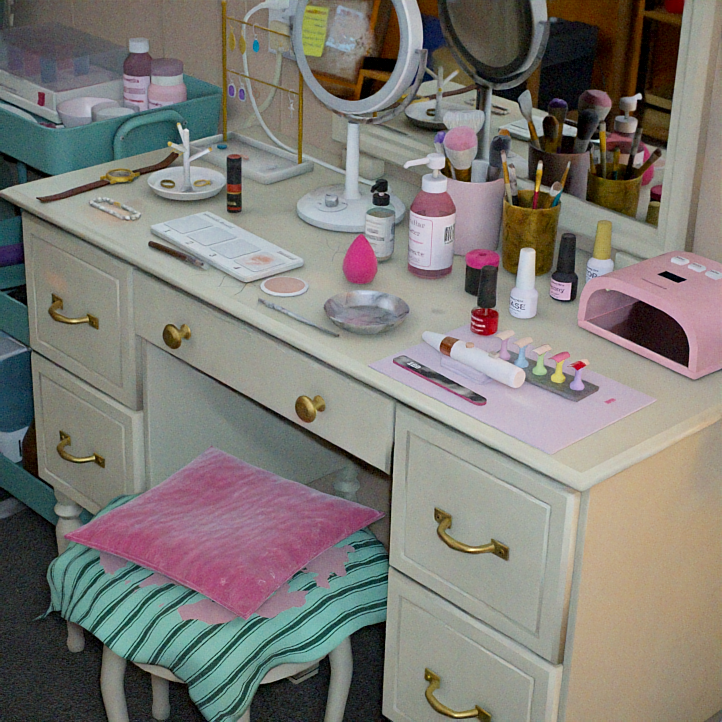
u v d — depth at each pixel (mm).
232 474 2022
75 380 2197
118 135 2312
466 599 1723
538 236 1925
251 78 2262
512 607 1672
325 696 2420
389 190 2172
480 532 1675
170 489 1989
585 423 1621
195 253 1967
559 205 1927
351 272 1899
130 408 2125
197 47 2504
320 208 2071
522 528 1627
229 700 1819
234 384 1922
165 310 1984
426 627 1786
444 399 1657
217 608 1846
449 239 1918
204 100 2415
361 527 1960
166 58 2570
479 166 2025
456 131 1922
